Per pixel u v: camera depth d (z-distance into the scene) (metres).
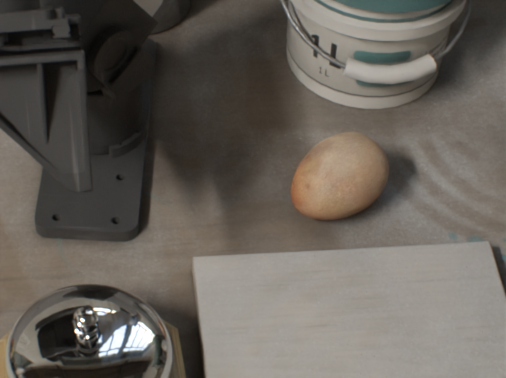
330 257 0.837
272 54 0.995
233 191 0.893
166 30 1.008
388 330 0.798
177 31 1.008
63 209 0.858
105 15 0.795
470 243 0.852
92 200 0.866
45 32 0.695
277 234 0.868
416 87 0.958
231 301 0.807
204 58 0.987
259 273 0.824
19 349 0.727
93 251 0.848
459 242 0.872
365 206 0.862
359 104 0.956
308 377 0.770
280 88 0.969
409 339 0.794
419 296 0.818
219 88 0.965
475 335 0.798
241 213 0.879
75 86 0.687
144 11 0.825
